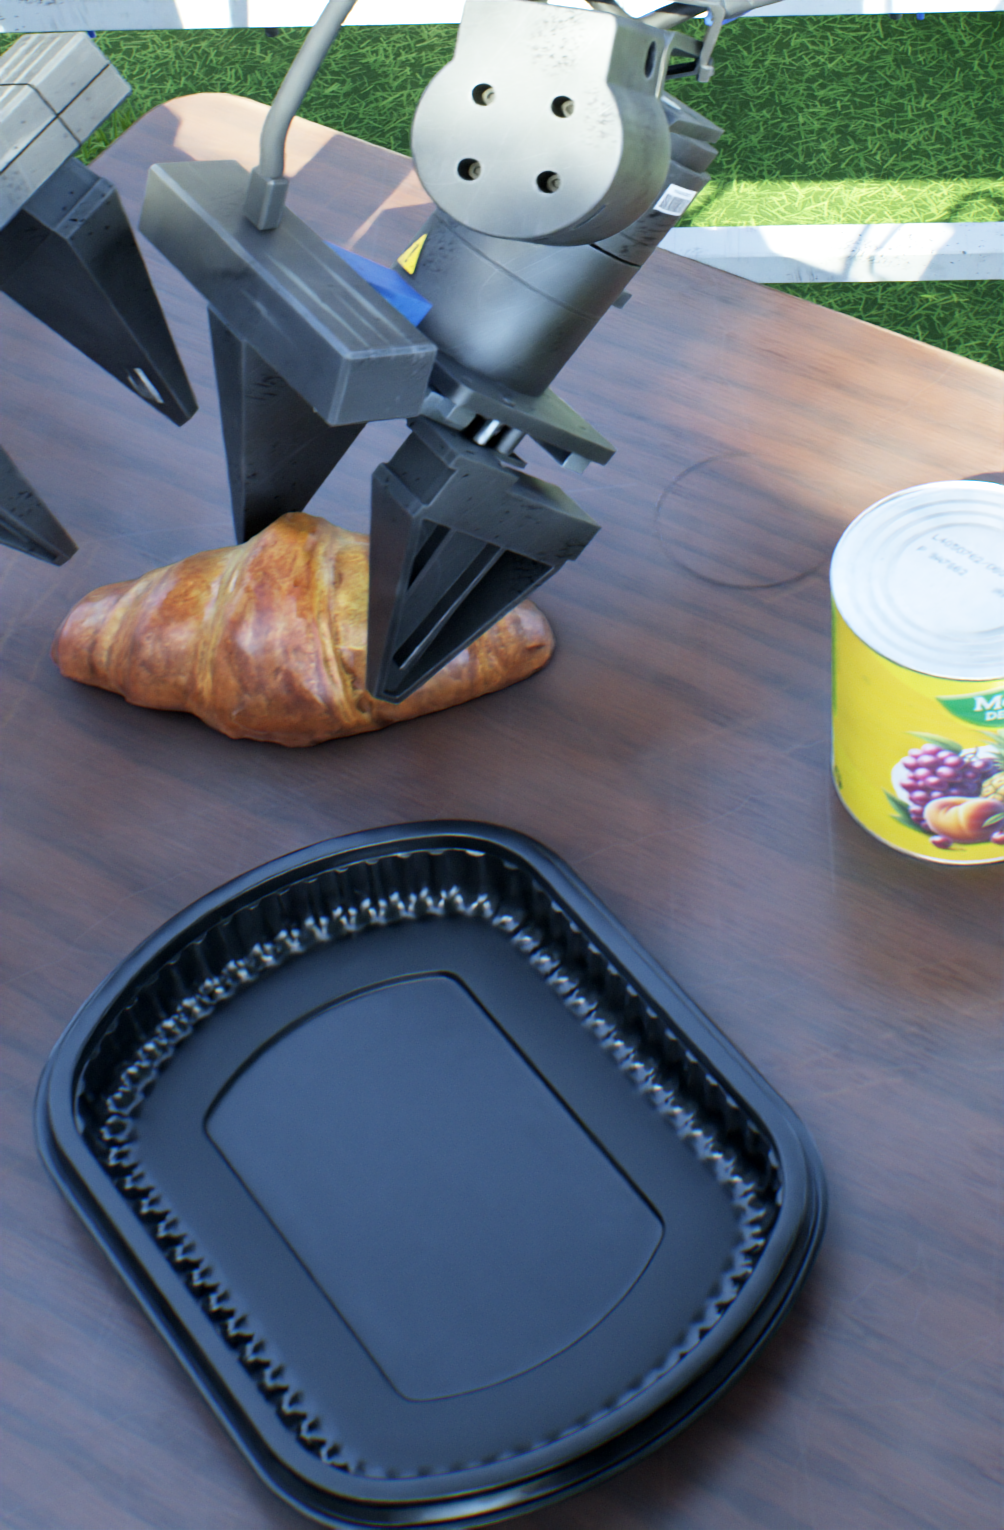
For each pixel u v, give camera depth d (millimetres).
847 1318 837
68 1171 857
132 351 972
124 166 1193
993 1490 802
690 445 1070
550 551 938
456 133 865
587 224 869
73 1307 853
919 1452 810
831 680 992
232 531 1053
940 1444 811
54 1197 877
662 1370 827
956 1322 835
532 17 861
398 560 917
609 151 854
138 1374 838
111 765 984
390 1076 897
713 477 1058
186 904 945
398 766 977
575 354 1105
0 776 984
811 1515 800
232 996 917
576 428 949
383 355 865
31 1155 887
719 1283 843
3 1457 824
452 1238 859
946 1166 867
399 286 935
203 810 970
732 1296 840
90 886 952
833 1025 901
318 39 909
